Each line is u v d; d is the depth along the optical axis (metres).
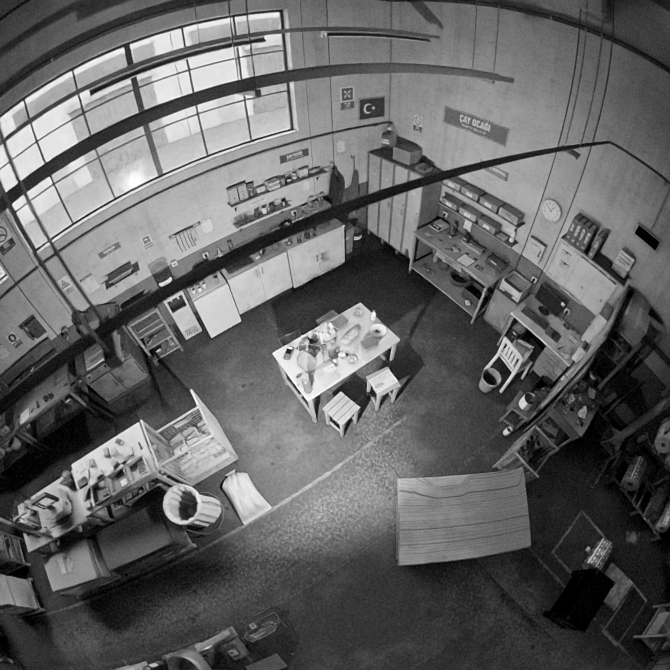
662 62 0.788
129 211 3.274
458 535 2.419
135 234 3.533
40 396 3.261
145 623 2.265
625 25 0.827
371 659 2.183
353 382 4.337
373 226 6.031
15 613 1.443
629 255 2.504
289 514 3.302
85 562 2.212
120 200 3.100
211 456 3.393
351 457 3.713
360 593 2.711
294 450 3.785
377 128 4.669
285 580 2.816
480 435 3.772
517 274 4.237
